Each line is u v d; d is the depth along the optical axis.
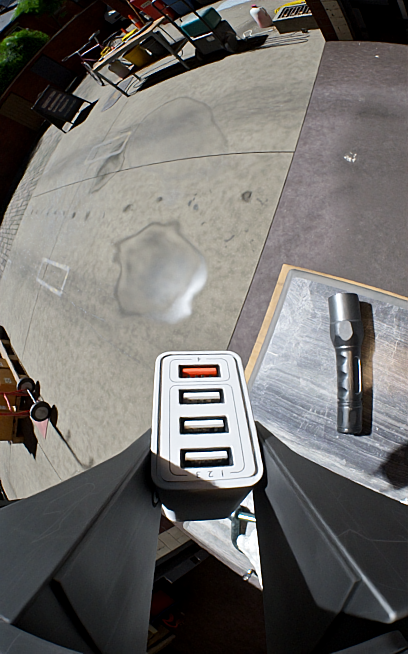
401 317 0.216
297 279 0.286
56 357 2.099
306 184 1.076
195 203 1.448
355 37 0.893
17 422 2.325
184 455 0.069
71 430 1.819
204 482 0.060
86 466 1.658
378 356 0.224
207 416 0.074
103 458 1.557
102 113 2.873
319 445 0.241
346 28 0.848
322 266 0.994
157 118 1.933
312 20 1.031
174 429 0.070
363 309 0.239
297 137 1.130
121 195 1.939
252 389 0.295
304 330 0.273
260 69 1.359
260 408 0.286
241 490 0.061
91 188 2.324
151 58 1.925
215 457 0.065
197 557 0.976
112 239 1.873
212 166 1.428
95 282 1.899
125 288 1.669
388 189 0.852
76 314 1.991
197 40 1.488
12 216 4.784
